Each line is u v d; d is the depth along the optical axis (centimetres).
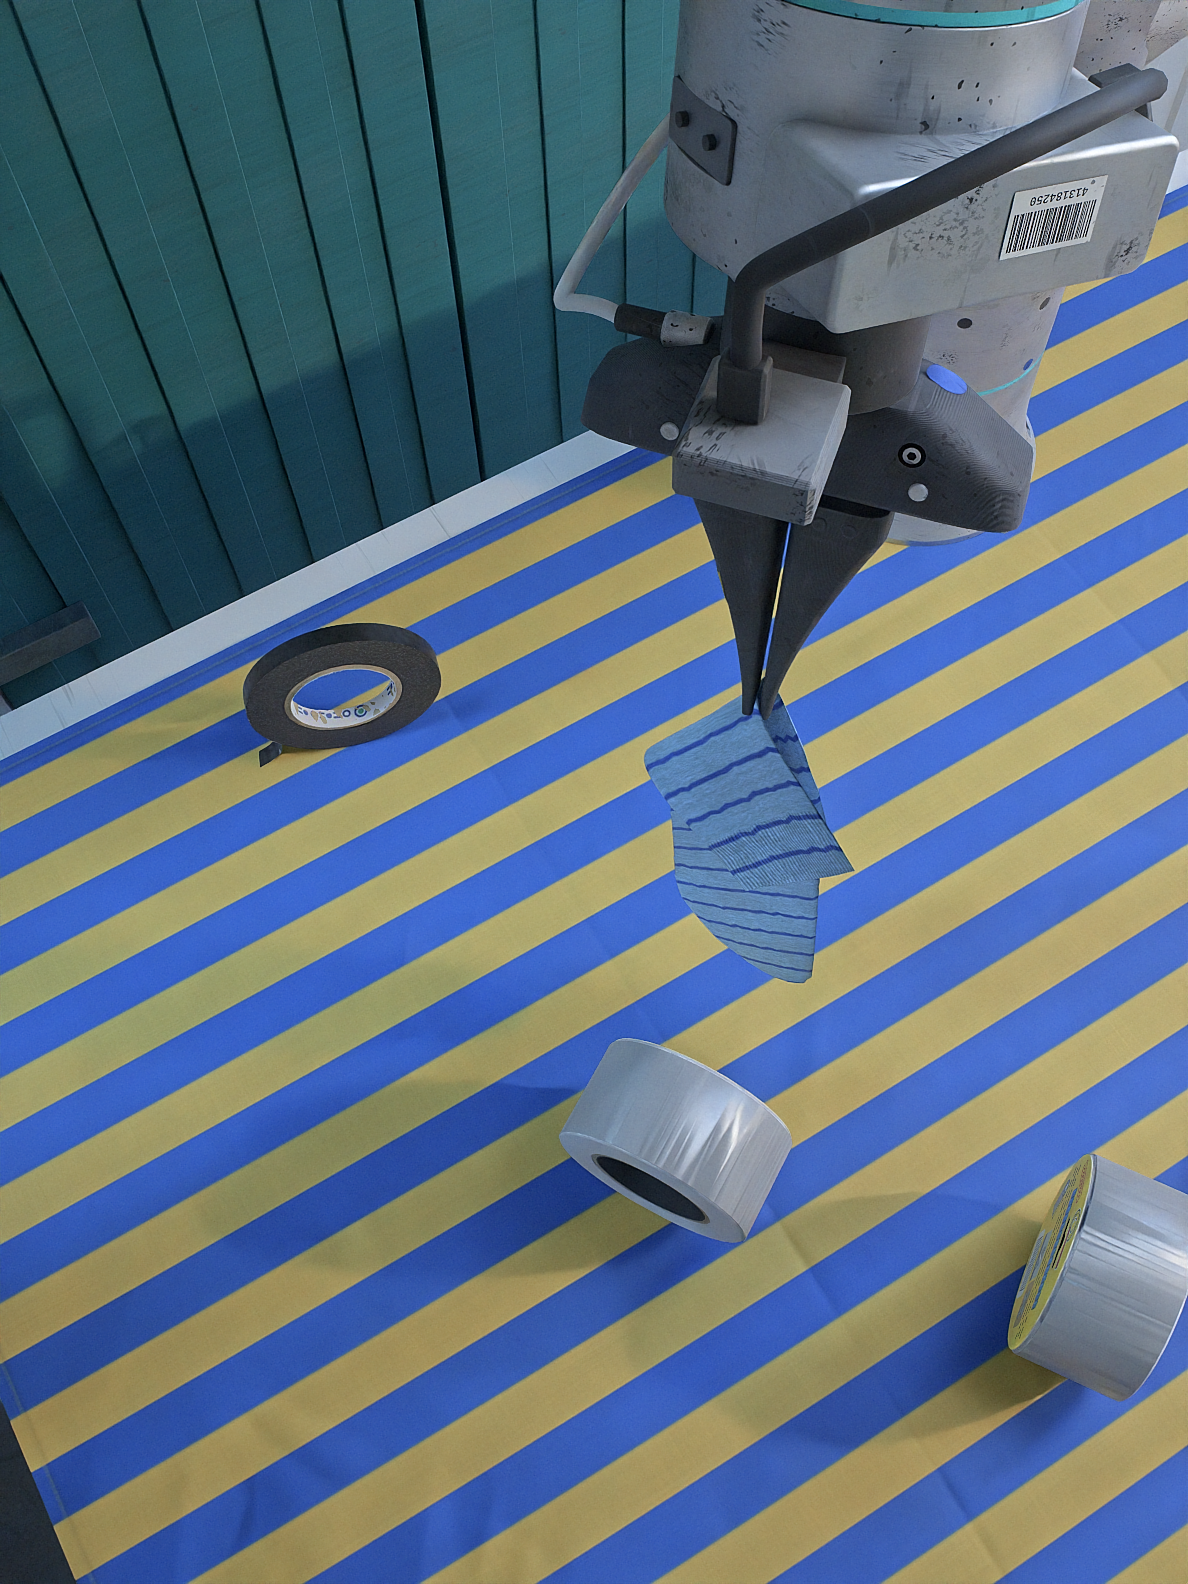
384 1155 81.2
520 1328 77.2
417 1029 84.2
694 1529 73.0
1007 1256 78.4
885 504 45.3
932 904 86.9
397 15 120.0
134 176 119.7
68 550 148.6
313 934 86.7
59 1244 79.3
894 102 34.4
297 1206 80.1
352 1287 78.2
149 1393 76.1
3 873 88.6
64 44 107.6
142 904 87.7
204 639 95.7
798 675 93.6
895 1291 77.7
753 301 34.3
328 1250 79.1
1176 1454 74.0
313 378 148.1
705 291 168.3
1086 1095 82.0
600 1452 74.6
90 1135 81.8
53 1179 80.8
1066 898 86.9
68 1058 83.7
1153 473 99.9
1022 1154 80.6
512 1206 79.9
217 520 156.6
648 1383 76.0
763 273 33.8
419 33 124.3
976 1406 75.2
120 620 161.5
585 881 87.9
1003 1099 82.0
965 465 43.7
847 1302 77.5
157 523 152.2
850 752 91.2
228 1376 76.4
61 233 120.4
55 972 85.9
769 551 48.7
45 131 112.6
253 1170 80.9
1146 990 84.5
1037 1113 81.6
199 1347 77.0
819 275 34.9
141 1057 83.7
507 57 129.4
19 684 160.4
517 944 86.3
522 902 87.4
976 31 33.4
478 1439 74.9
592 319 162.7
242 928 86.9
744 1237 74.0
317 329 143.2
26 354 127.9
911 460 44.0
